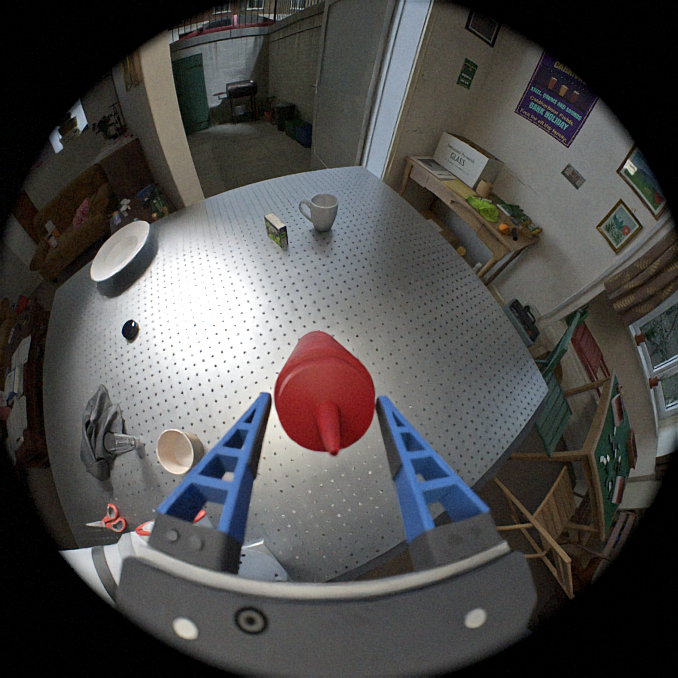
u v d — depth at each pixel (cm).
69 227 101.7
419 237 69.1
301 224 64.5
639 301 43.0
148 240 56.6
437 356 51.4
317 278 56.3
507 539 83.6
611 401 55.2
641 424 60.2
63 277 118.2
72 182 78.4
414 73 54.5
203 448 36.6
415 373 49.0
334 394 9.5
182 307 48.3
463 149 90.9
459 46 35.5
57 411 28.3
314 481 37.4
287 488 36.1
